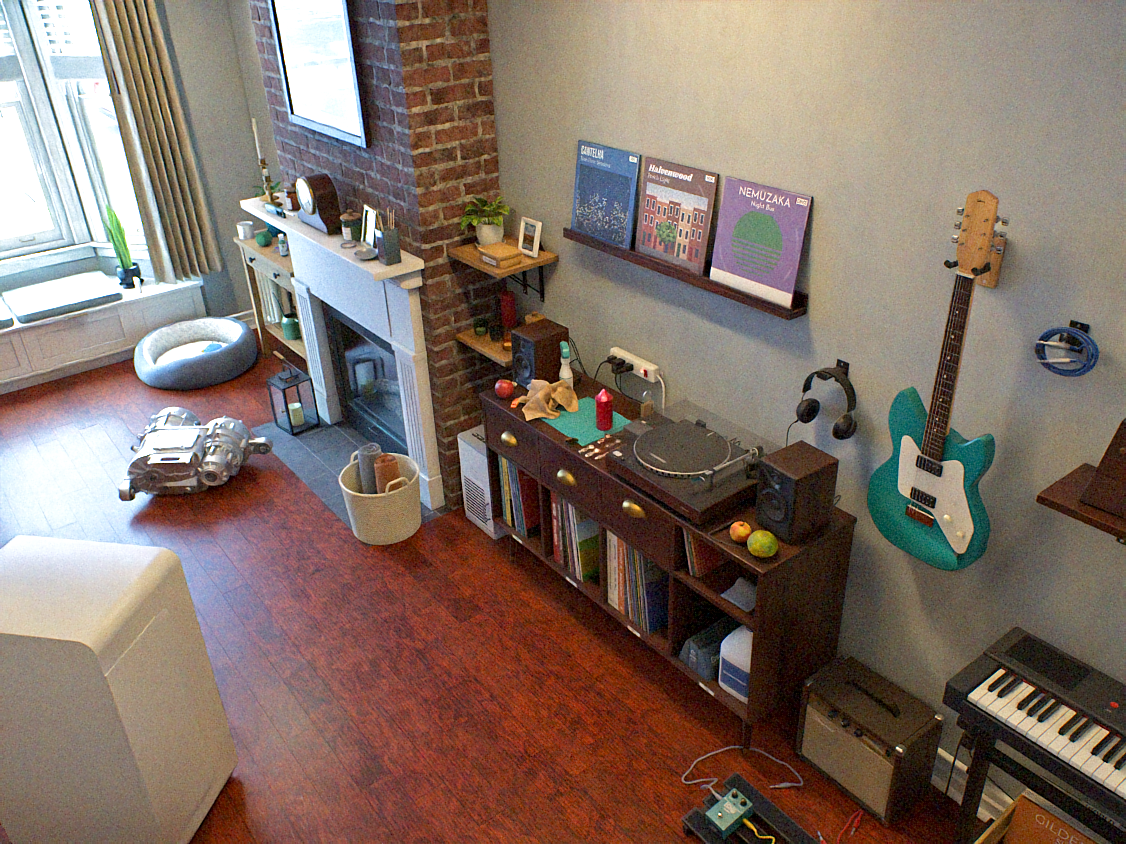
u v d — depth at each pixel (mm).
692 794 2847
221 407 5205
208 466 4344
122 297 5666
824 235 2539
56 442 4937
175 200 5528
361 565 3902
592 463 3044
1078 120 1936
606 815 2795
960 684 2206
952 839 2557
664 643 3107
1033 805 2401
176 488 4407
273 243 5264
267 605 3705
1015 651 2282
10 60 5332
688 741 3023
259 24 4182
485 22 3433
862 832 2712
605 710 3152
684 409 3262
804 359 2741
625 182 3087
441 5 3307
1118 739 2063
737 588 2775
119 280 5961
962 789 2780
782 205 2602
